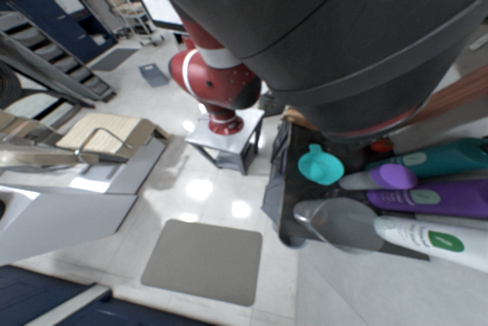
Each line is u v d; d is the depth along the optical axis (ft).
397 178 0.816
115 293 2.819
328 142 1.489
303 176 1.216
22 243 1.931
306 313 2.272
